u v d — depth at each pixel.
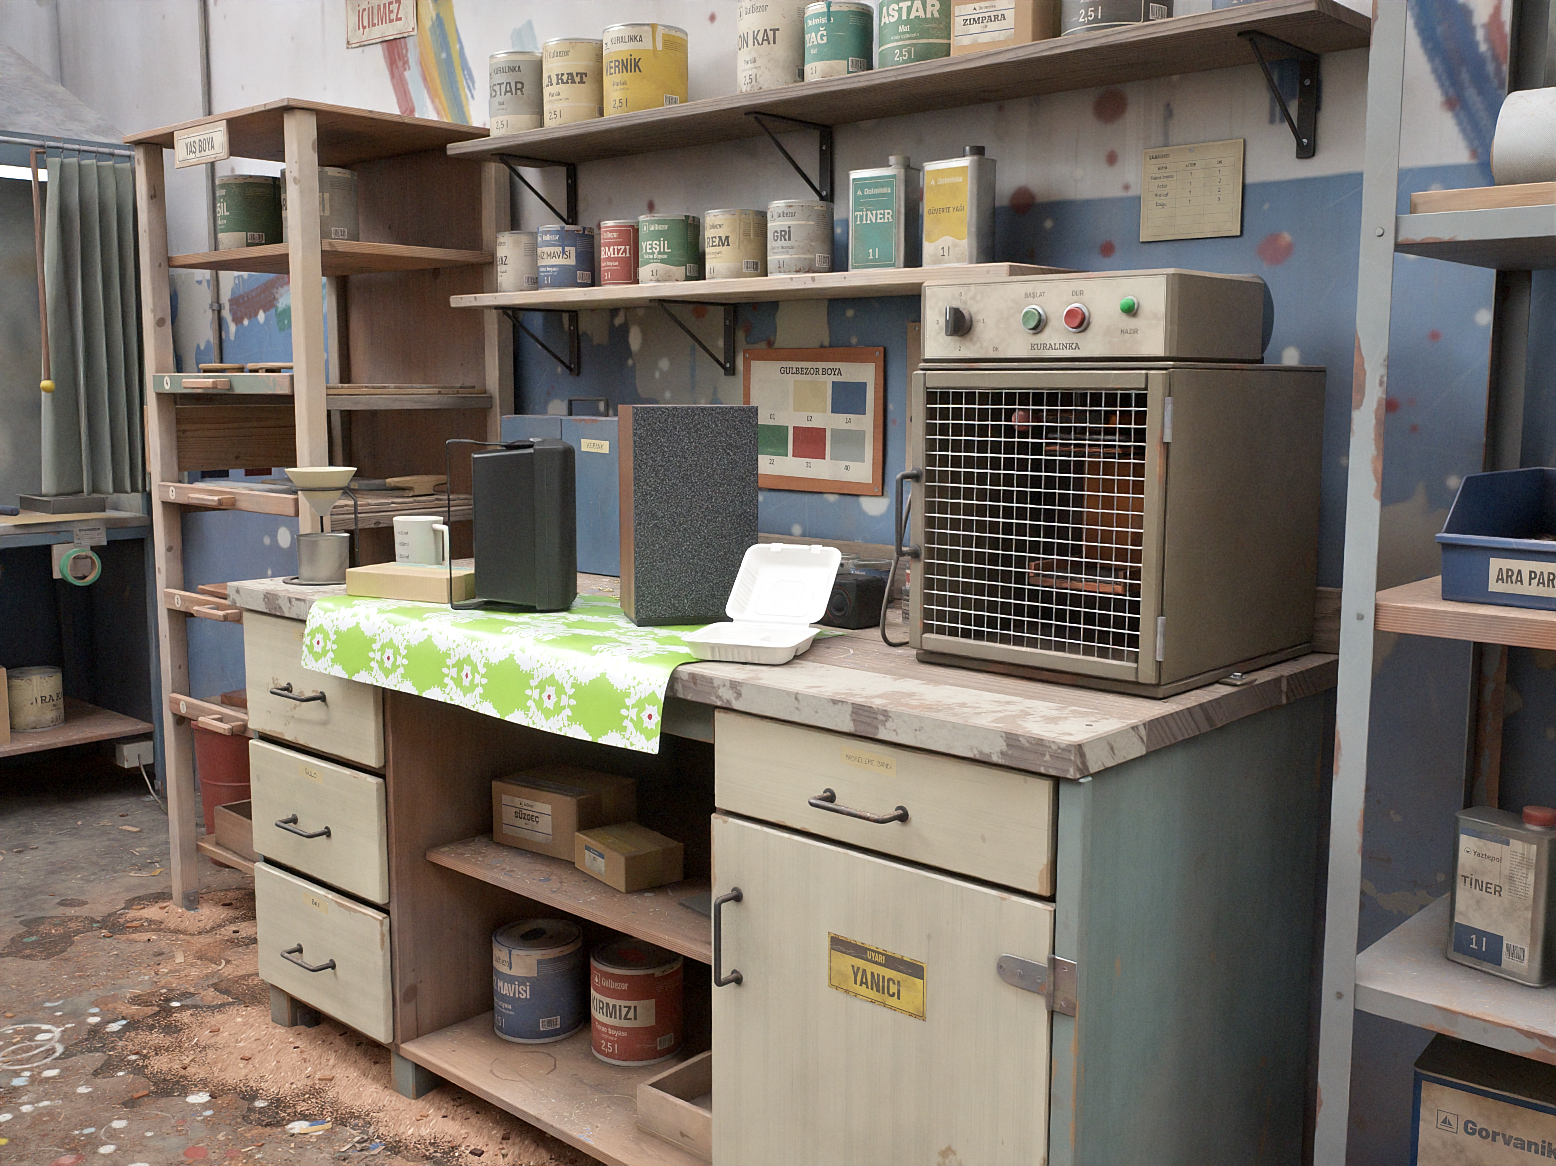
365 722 2.492
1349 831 1.622
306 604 2.565
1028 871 1.620
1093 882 1.644
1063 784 1.578
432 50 3.402
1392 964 1.690
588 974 2.850
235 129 3.086
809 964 1.853
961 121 2.459
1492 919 1.657
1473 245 1.538
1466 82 1.932
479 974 2.659
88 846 3.977
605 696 2.008
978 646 1.899
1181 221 2.209
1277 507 1.937
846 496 2.699
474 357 3.320
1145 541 1.727
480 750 2.618
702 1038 2.574
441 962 2.596
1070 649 1.983
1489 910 1.659
